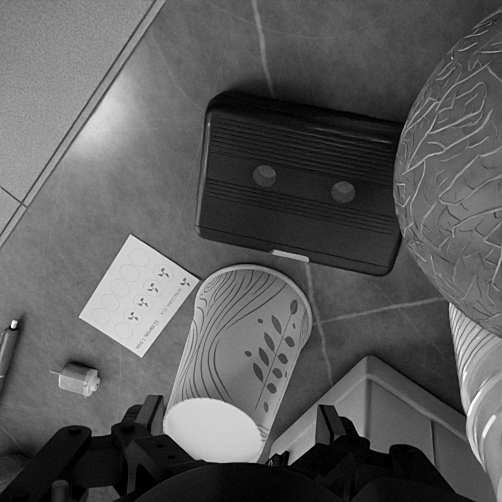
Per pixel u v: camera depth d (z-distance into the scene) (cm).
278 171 31.6
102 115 35.3
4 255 41.8
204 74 32.9
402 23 29.7
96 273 41.0
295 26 30.8
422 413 37.5
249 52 31.9
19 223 40.3
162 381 44.6
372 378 37.0
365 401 35.1
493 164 19.9
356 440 22.0
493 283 21.8
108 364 44.9
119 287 41.1
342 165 30.7
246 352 32.1
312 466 19.0
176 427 31.5
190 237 38.1
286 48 31.4
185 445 32.0
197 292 40.1
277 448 42.8
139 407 25.6
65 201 38.7
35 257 41.4
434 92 23.2
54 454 19.5
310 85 32.1
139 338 42.9
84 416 48.2
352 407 36.0
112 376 45.4
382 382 37.2
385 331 38.6
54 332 44.4
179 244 38.5
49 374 46.6
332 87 31.9
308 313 38.6
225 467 13.9
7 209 152.4
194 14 31.5
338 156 30.5
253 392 30.5
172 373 44.0
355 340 39.4
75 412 48.2
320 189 31.6
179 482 13.6
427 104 23.4
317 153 30.7
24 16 127.4
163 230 38.3
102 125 35.6
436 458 34.8
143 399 45.9
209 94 33.4
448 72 22.7
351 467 20.4
